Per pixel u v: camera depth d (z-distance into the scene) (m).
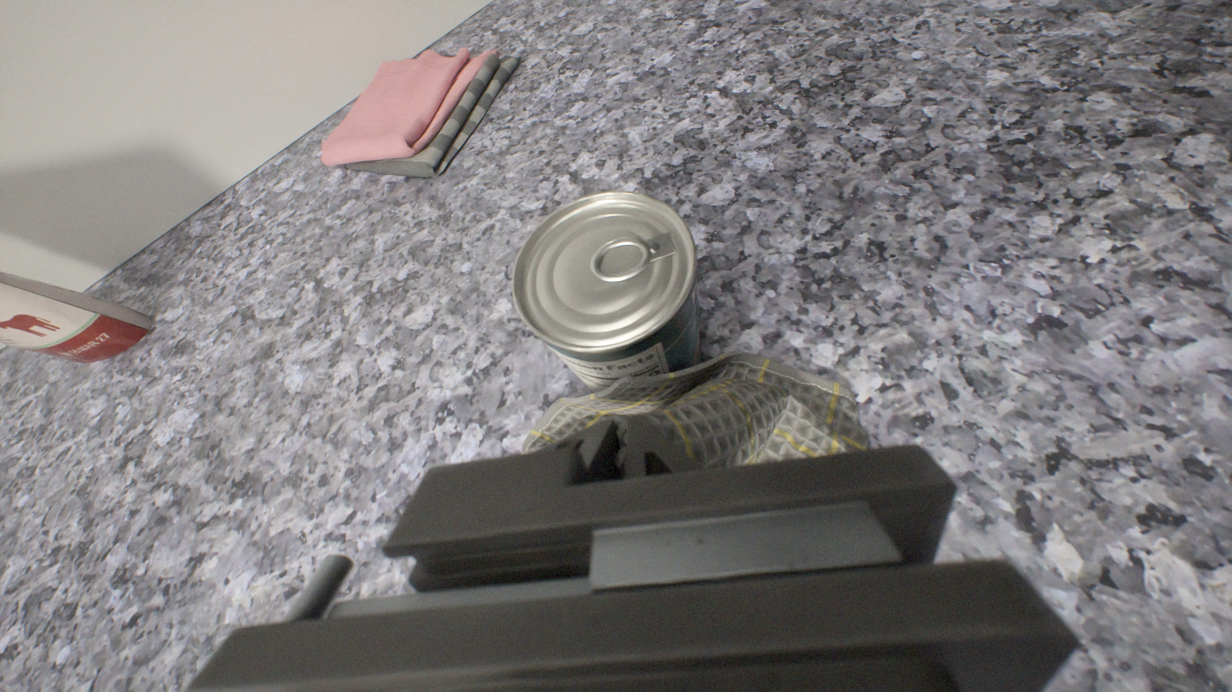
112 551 0.270
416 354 0.286
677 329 0.145
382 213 0.367
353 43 0.445
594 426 0.110
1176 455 0.169
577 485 0.063
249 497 0.264
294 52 0.418
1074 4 0.291
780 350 0.228
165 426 0.310
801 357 0.223
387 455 0.255
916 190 0.253
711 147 0.310
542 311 0.148
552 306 0.147
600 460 0.088
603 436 0.097
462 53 0.416
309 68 0.434
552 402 0.245
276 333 0.328
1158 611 0.151
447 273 0.315
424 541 0.059
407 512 0.065
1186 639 0.146
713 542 0.052
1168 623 0.149
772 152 0.294
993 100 0.270
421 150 0.375
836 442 0.180
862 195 0.260
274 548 0.244
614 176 0.320
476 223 0.333
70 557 0.276
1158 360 0.185
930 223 0.241
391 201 0.372
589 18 0.438
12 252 0.375
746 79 0.336
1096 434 0.179
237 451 0.284
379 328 0.305
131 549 0.267
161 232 0.436
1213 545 0.155
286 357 0.314
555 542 0.064
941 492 0.052
